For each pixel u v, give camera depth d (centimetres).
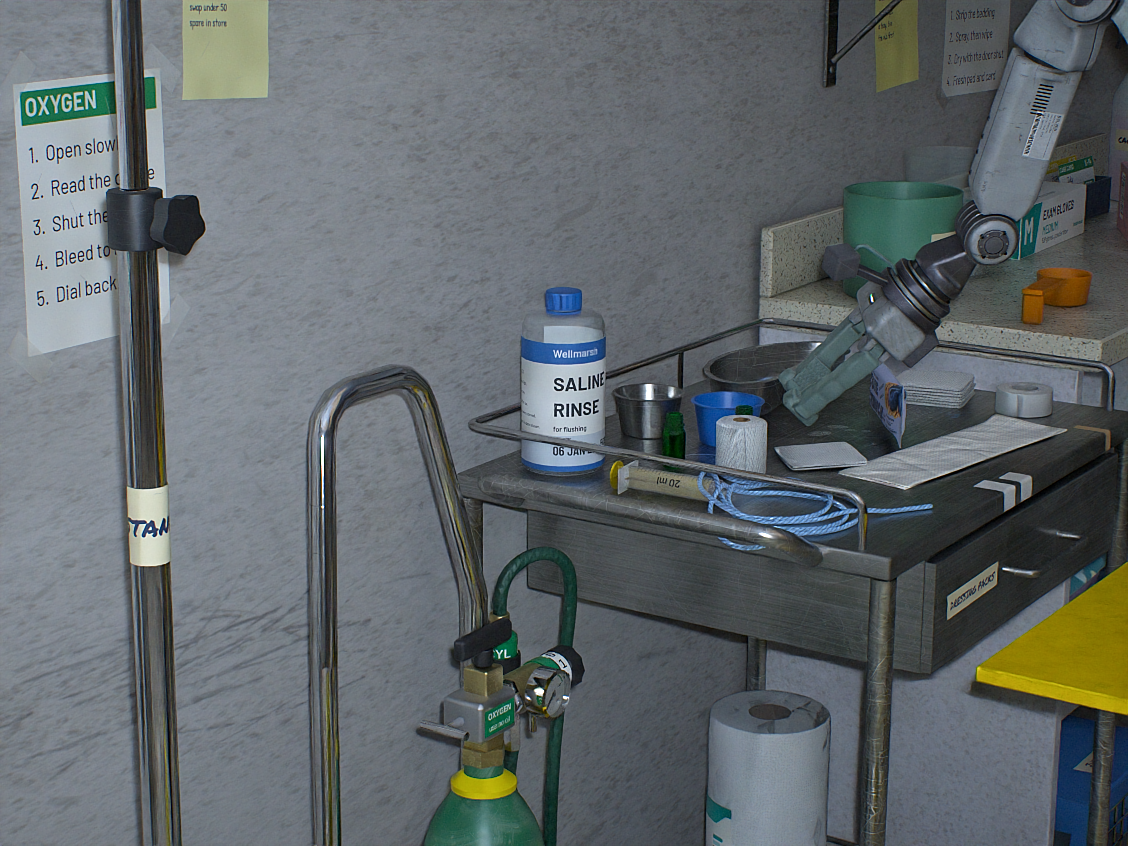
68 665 173.5
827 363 203.5
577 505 189.5
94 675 176.1
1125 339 240.8
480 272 211.8
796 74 258.5
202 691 187.1
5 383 163.9
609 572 206.8
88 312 169.7
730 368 235.3
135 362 137.0
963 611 194.2
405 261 201.9
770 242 254.4
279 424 190.5
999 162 189.9
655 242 237.7
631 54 228.4
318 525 173.1
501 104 210.7
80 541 172.7
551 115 218.0
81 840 177.6
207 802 189.7
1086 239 294.7
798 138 261.2
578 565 208.7
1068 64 183.7
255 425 187.9
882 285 195.9
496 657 192.2
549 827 202.6
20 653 169.1
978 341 242.4
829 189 269.7
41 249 164.8
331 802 176.1
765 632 198.6
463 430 213.2
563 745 236.8
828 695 263.1
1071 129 332.5
